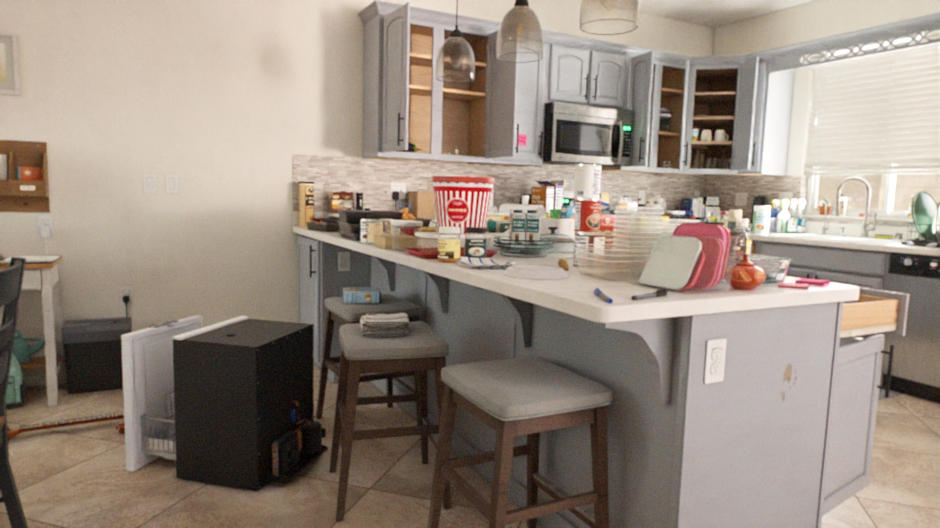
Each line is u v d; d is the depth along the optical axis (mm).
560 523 2061
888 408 3539
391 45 3805
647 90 4632
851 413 2068
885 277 3852
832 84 4747
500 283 1735
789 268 4403
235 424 2339
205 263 3874
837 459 2036
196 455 2399
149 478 2443
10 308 1819
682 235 1717
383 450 2770
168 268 3779
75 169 3500
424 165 4480
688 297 1525
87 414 3107
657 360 1590
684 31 5499
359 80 4195
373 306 2859
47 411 3133
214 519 2154
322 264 3601
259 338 2419
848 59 4320
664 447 1652
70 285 3552
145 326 3757
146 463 2551
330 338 3085
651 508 1701
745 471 1715
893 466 2749
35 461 2565
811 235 4730
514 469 2334
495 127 4225
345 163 4208
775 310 1696
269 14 3883
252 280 4018
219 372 2333
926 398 3708
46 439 2789
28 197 3405
